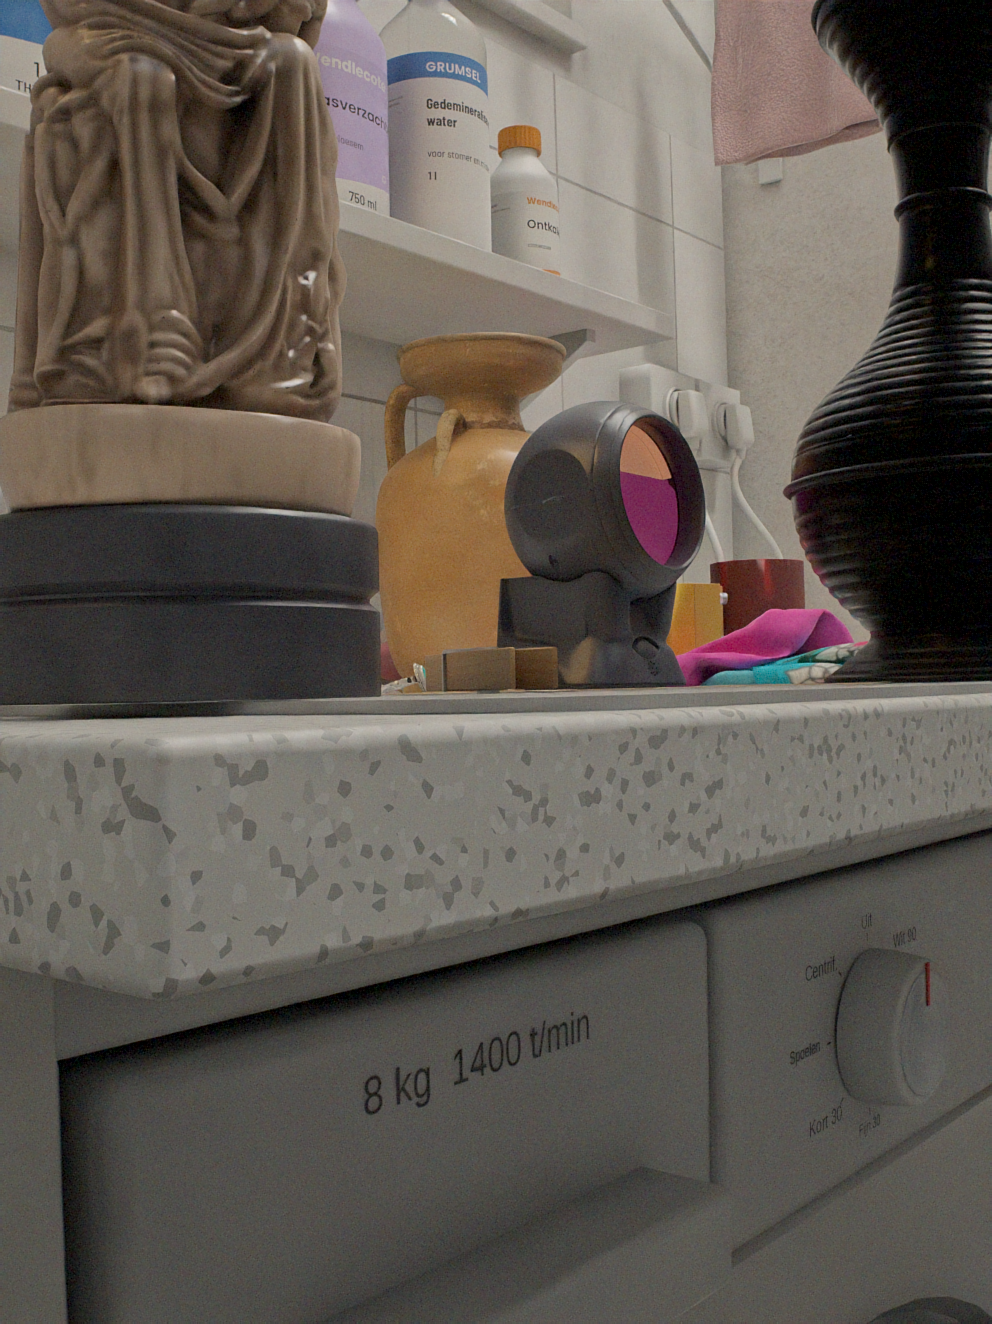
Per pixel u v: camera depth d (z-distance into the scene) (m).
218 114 0.295
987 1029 0.530
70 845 0.161
